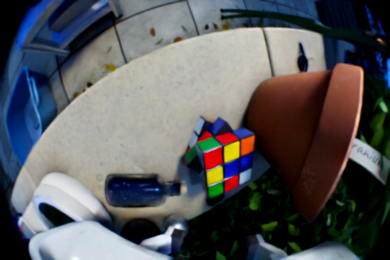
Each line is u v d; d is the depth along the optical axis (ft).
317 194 0.202
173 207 0.645
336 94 0.177
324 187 0.183
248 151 0.416
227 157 0.390
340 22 1.879
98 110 0.379
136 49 1.733
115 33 1.490
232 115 0.581
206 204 0.725
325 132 0.196
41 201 0.180
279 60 0.584
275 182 1.523
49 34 0.748
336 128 0.169
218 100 0.534
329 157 0.179
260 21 2.208
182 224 0.570
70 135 0.351
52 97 1.248
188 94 0.484
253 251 0.250
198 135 0.483
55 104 1.329
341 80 0.168
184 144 0.545
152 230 0.496
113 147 0.441
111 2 0.906
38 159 0.274
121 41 1.587
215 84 0.507
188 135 0.538
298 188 0.270
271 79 0.516
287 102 0.356
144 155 0.499
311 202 0.221
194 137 0.508
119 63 1.704
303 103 0.292
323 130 0.202
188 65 0.447
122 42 1.600
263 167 0.806
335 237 0.391
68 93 1.446
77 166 0.394
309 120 0.262
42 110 0.911
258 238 0.276
